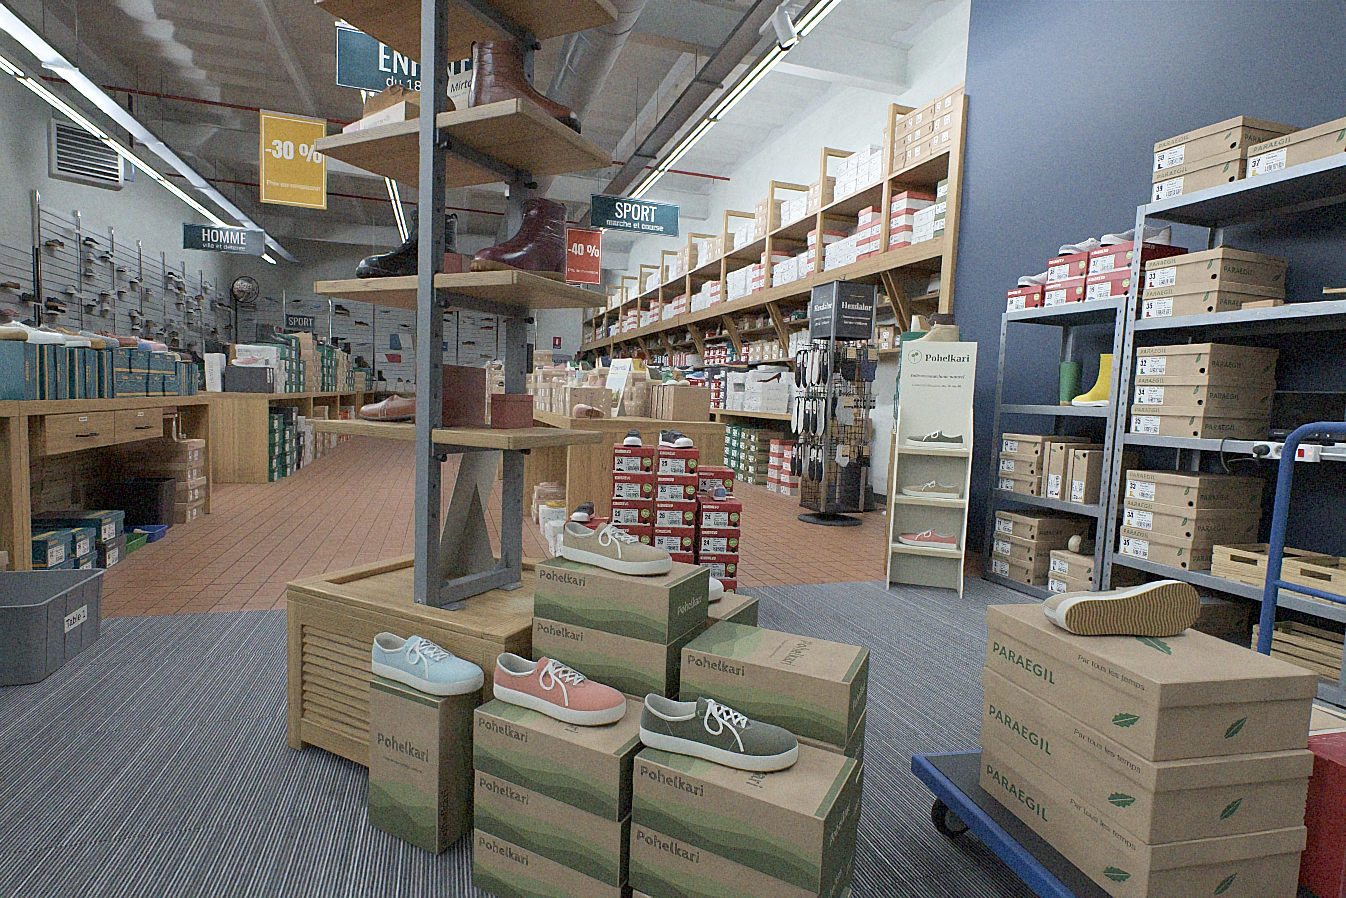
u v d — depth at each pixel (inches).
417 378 61.12
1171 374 110.16
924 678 92.50
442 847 53.73
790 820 38.89
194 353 456.93
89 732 69.57
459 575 75.15
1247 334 115.49
